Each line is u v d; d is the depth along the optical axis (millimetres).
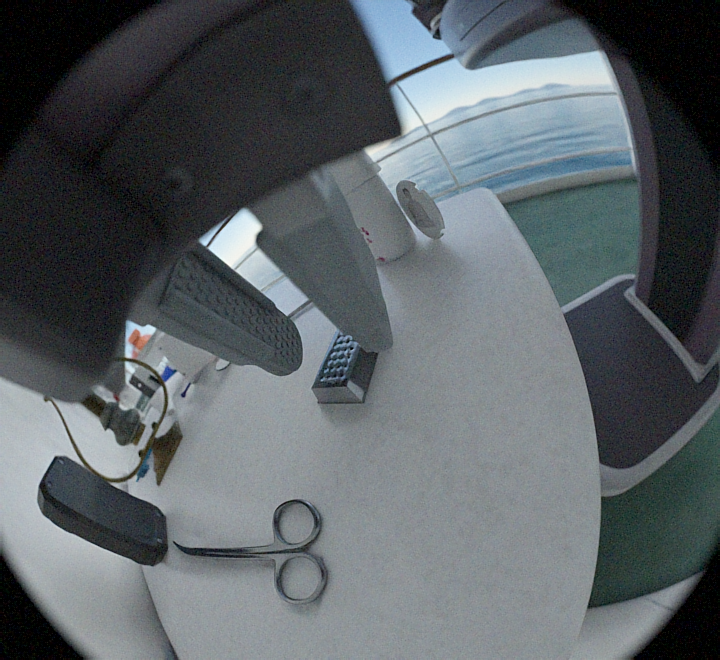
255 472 126
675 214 94
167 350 290
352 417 111
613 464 208
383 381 114
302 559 76
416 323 125
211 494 138
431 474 74
